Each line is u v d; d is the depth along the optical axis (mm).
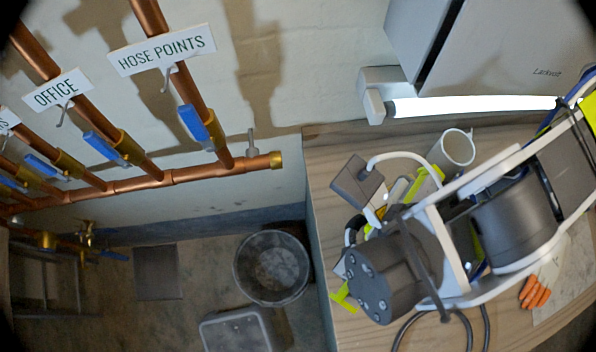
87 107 264
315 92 463
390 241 185
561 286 486
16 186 329
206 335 1079
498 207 136
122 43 277
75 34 232
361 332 488
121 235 1163
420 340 477
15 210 467
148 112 422
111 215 873
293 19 311
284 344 1243
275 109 492
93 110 276
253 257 1343
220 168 495
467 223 196
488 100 413
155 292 1333
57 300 1272
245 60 366
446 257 159
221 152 430
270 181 817
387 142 615
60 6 186
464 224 195
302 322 1303
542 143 140
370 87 409
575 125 139
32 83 263
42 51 170
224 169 495
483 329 475
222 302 1333
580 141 136
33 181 372
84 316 1092
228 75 388
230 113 478
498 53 223
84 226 949
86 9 209
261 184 828
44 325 1198
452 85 276
